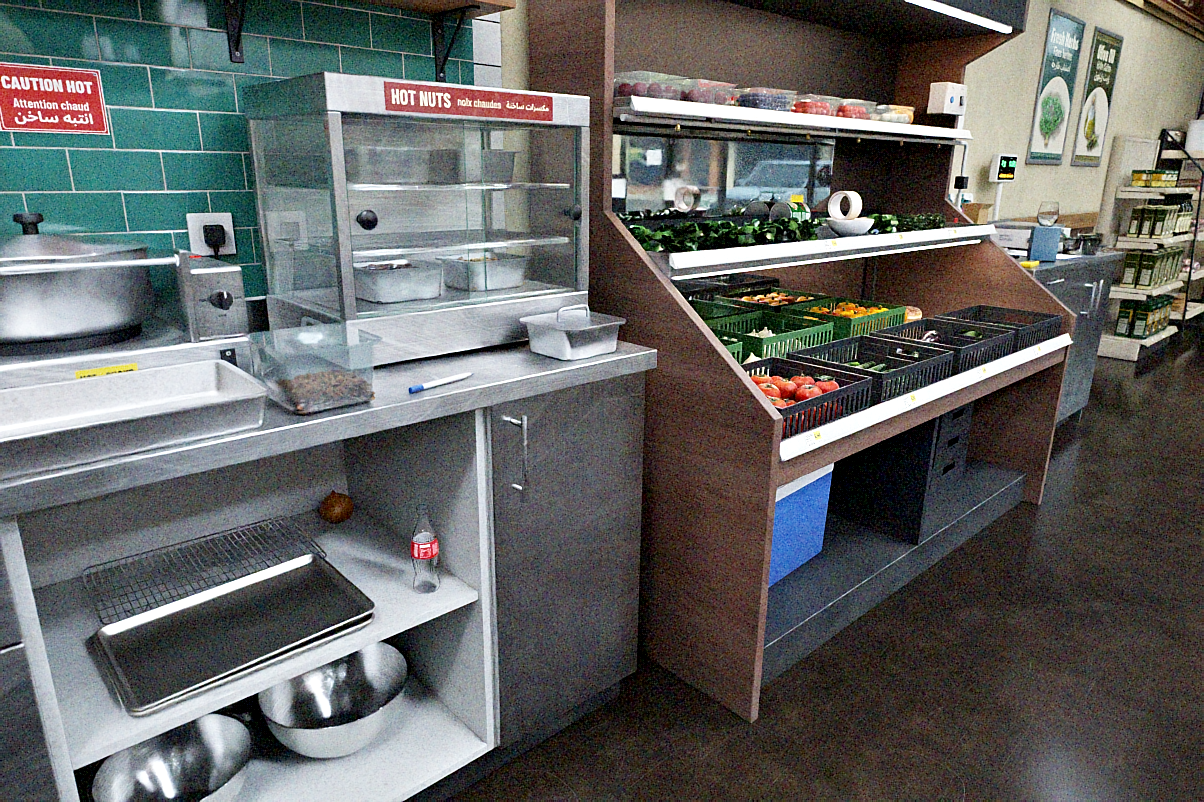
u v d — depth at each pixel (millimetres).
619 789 1619
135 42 1398
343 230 1283
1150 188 5191
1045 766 1699
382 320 1366
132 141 1428
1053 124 4464
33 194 1347
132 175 1440
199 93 1485
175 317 1297
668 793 1610
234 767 1452
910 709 1873
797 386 1955
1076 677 2002
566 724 1795
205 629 1323
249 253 1612
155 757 1443
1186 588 2443
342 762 1523
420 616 1402
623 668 1799
